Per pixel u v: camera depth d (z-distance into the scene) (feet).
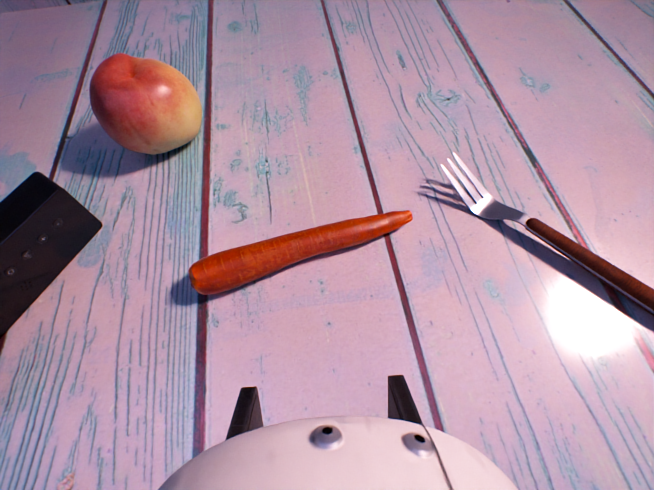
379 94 1.109
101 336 0.765
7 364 0.745
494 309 0.755
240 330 0.758
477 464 0.176
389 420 0.194
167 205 0.932
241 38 1.294
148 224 0.905
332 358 0.720
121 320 0.781
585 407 0.656
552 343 0.715
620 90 1.067
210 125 1.075
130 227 0.903
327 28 1.300
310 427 0.184
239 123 1.073
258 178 0.963
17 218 0.705
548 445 0.629
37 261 0.772
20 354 0.754
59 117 1.125
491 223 0.859
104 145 1.054
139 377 0.719
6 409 0.701
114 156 1.029
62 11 1.448
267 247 0.762
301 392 0.691
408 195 0.912
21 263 0.739
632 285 0.717
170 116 0.874
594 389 0.670
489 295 0.770
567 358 0.699
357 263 0.823
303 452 0.165
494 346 0.717
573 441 0.630
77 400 0.703
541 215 0.864
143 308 0.793
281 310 0.775
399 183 0.933
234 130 1.059
